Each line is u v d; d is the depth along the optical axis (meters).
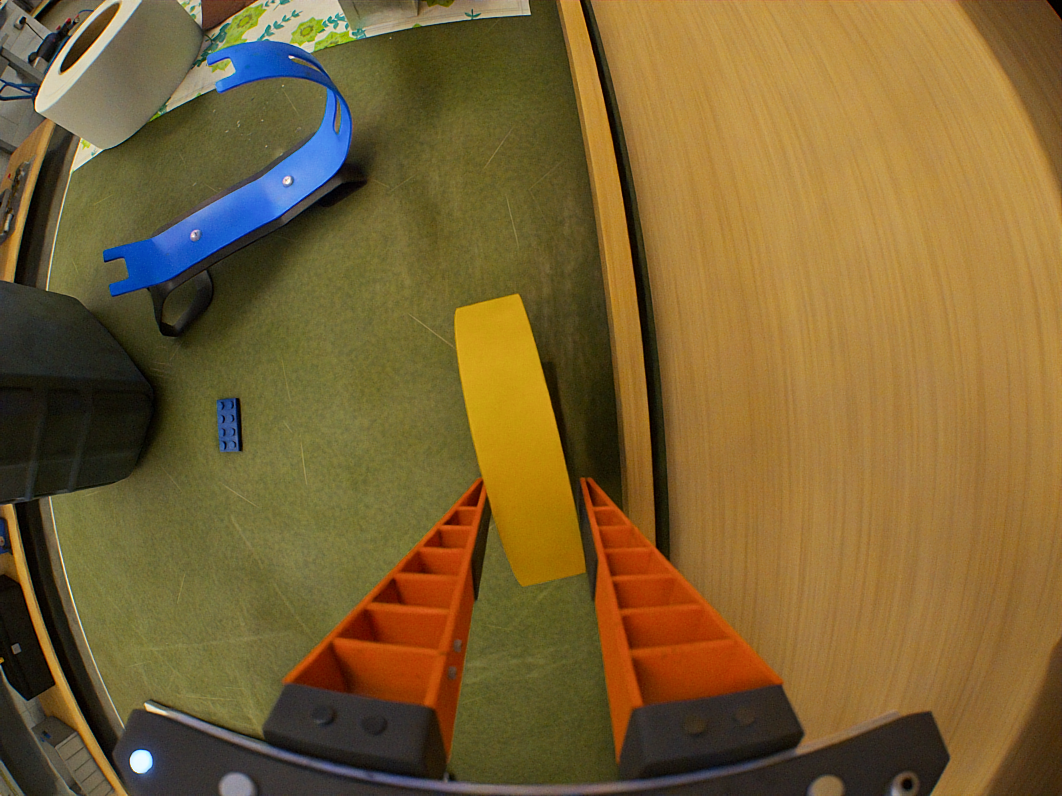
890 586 0.129
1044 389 0.073
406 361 0.249
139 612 0.251
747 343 0.190
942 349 0.110
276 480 0.250
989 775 0.055
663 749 0.054
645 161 0.230
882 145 0.114
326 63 0.247
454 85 0.247
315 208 0.248
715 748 0.053
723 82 0.172
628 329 0.232
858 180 0.128
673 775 0.054
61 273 0.250
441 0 0.246
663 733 0.058
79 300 0.250
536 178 0.248
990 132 0.069
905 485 0.126
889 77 0.099
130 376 0.222
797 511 0.171
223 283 0.249
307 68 0.151
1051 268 0.063
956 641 0.097
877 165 0.118
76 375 0.170
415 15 0.244
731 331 0.197
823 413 0.159
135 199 0.249
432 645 0.093
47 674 0.896
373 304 0.249
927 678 0.104
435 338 0.249
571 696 0.250
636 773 0.055
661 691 0.080
